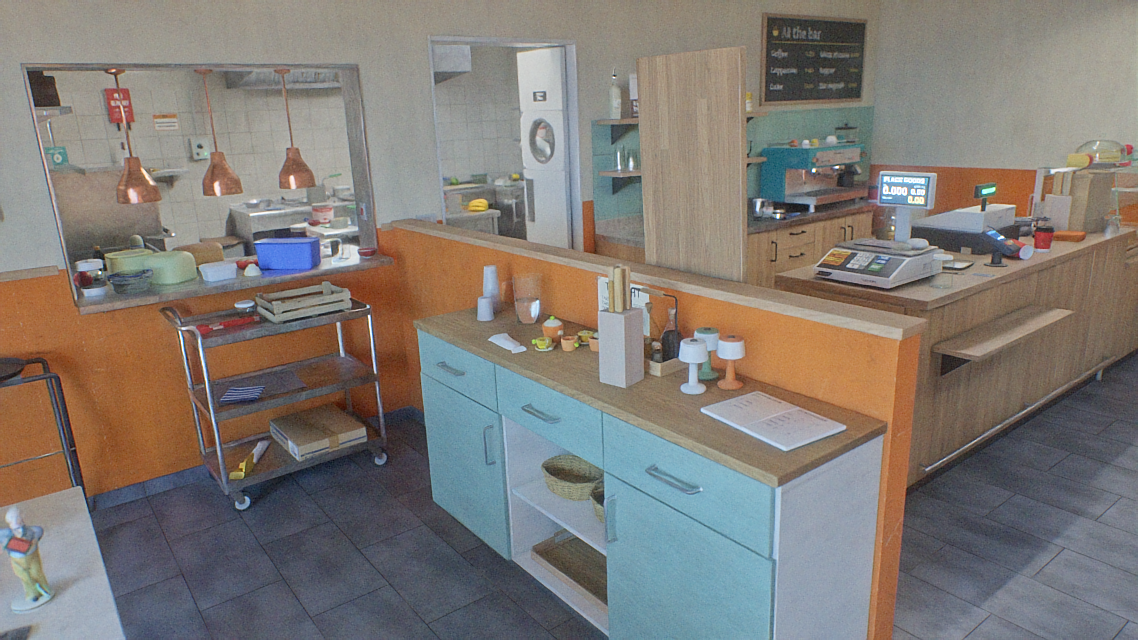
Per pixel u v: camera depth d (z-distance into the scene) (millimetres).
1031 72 5554
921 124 6276
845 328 1941
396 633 2543
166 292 3287
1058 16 5349
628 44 4795
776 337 2126
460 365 2761
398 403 4289
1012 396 3684
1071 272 3840
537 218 5124
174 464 3613
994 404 3570
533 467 2739
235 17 3398
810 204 5468
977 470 3488
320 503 3425
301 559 2994
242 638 2549
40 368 3206
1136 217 5215
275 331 3274
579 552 2765
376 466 3734
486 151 8853
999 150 5834
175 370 3534
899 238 3401
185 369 3496
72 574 1642
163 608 2724
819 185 5870
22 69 2968
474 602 2688
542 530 2827
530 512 2773
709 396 2101
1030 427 3913
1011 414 3722
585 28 4570
